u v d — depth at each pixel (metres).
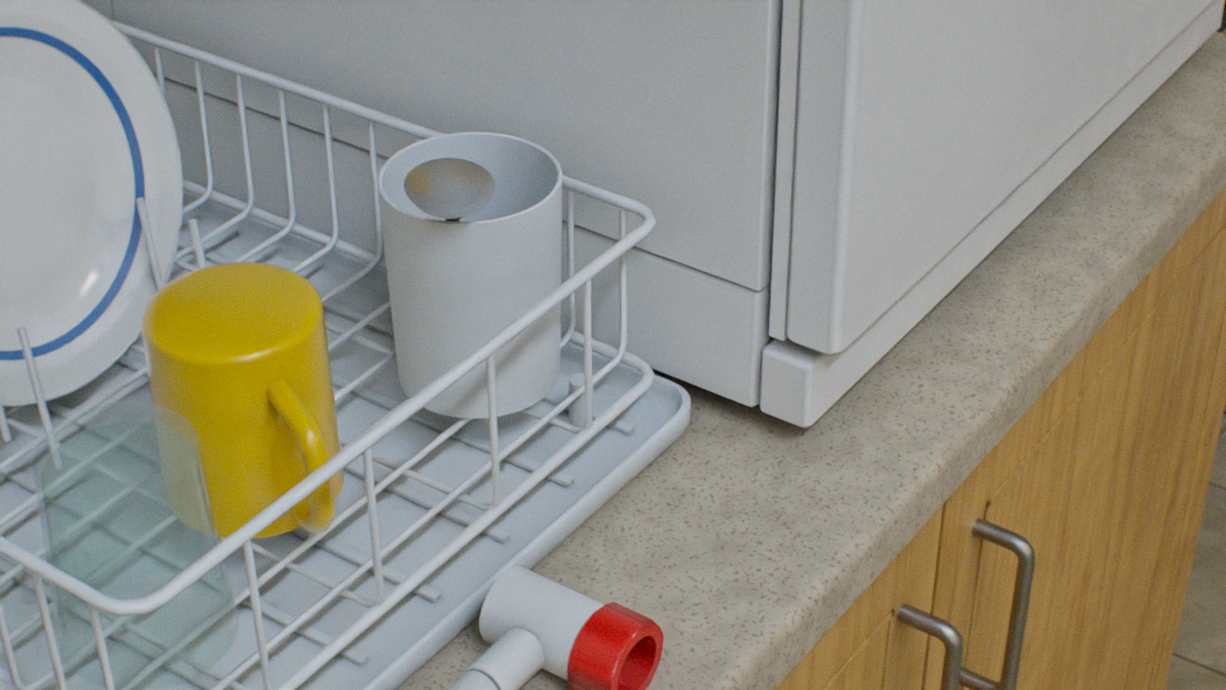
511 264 0.938
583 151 1.007
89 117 1.009
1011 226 1.158
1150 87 1.291
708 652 0.904
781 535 0.969
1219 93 1.334
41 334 0.991
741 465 1.012
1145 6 1.194
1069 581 1.335
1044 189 1.184
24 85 0.980
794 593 0.935
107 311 1.016
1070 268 1.158
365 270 1.094
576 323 1.068
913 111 0.961
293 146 1.131
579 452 1.014
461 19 1.012
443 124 1.054
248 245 1.170
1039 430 1.170
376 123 1.083
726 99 0.941
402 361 0.988
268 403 0.878
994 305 1.128
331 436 0.920
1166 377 1.372
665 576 0.945
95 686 0.877
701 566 0.951
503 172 0.995
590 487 0.992
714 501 0.989
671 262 1.012
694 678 0.890
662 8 0.936
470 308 0.946
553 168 0.966
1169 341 1.348
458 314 0.948
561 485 0.993
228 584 0.928
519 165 0.988
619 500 0.990
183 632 0.906
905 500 0.995
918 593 1.087
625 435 1.025
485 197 0.892
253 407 0.876
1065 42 1.101
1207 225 1.335
